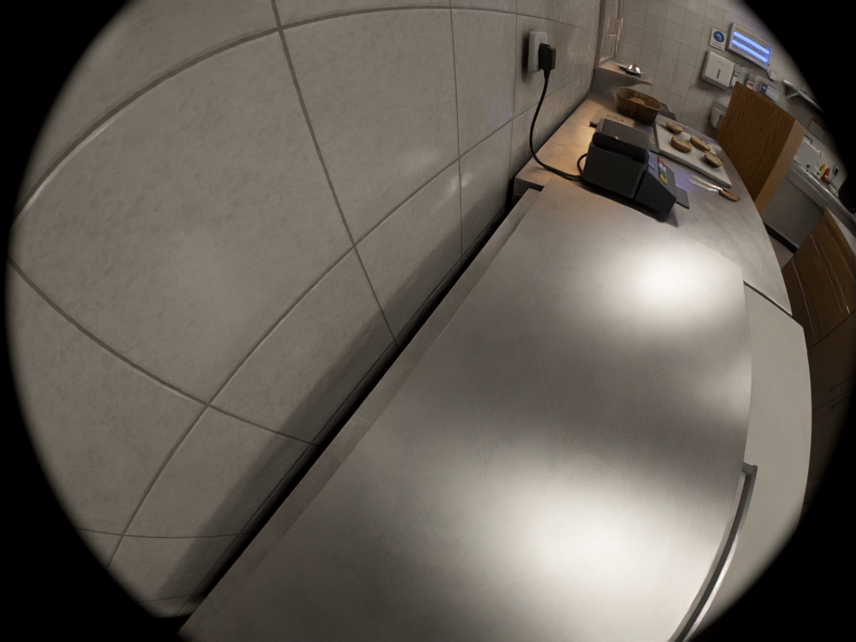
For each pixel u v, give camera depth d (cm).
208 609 12.0
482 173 43.7
